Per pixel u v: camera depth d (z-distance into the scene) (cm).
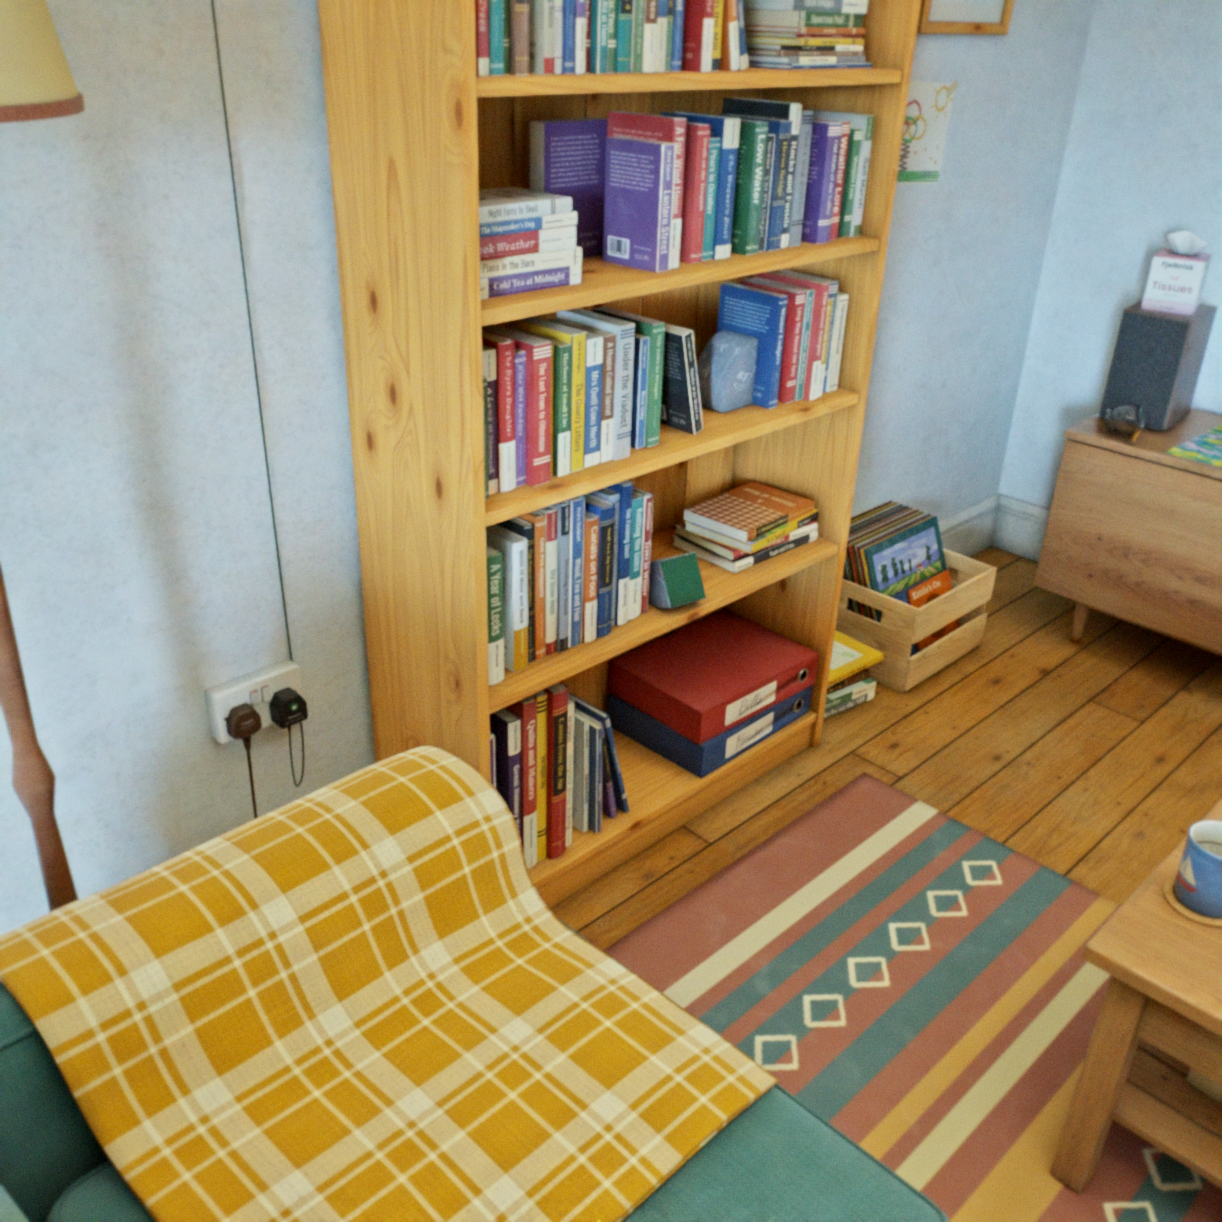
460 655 172.2
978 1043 181.7
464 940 133.3
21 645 153.7
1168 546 269.5
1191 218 288.7
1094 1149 154.2
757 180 182.2
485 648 169.7
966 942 201.5
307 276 164.2
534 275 158.4
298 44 151.6
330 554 183.9
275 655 183.3
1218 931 144.2
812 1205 108.6
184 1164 108.7
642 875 215.3
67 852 169.5
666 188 167.9
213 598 171.8
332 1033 121.2
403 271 153.2
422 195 145.4
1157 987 136.2
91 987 108.6
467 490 157.9
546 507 178.8
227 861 123.2
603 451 179.5
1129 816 235.5
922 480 313.7
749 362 204.0
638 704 234.9
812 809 233.9
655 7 156.1
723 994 189.2
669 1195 109.2
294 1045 119.0
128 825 175.2
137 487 157.4
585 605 189.2
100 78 136.5
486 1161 110.3
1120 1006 144.3
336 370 172.9
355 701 198.5
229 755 183.8
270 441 169.3
